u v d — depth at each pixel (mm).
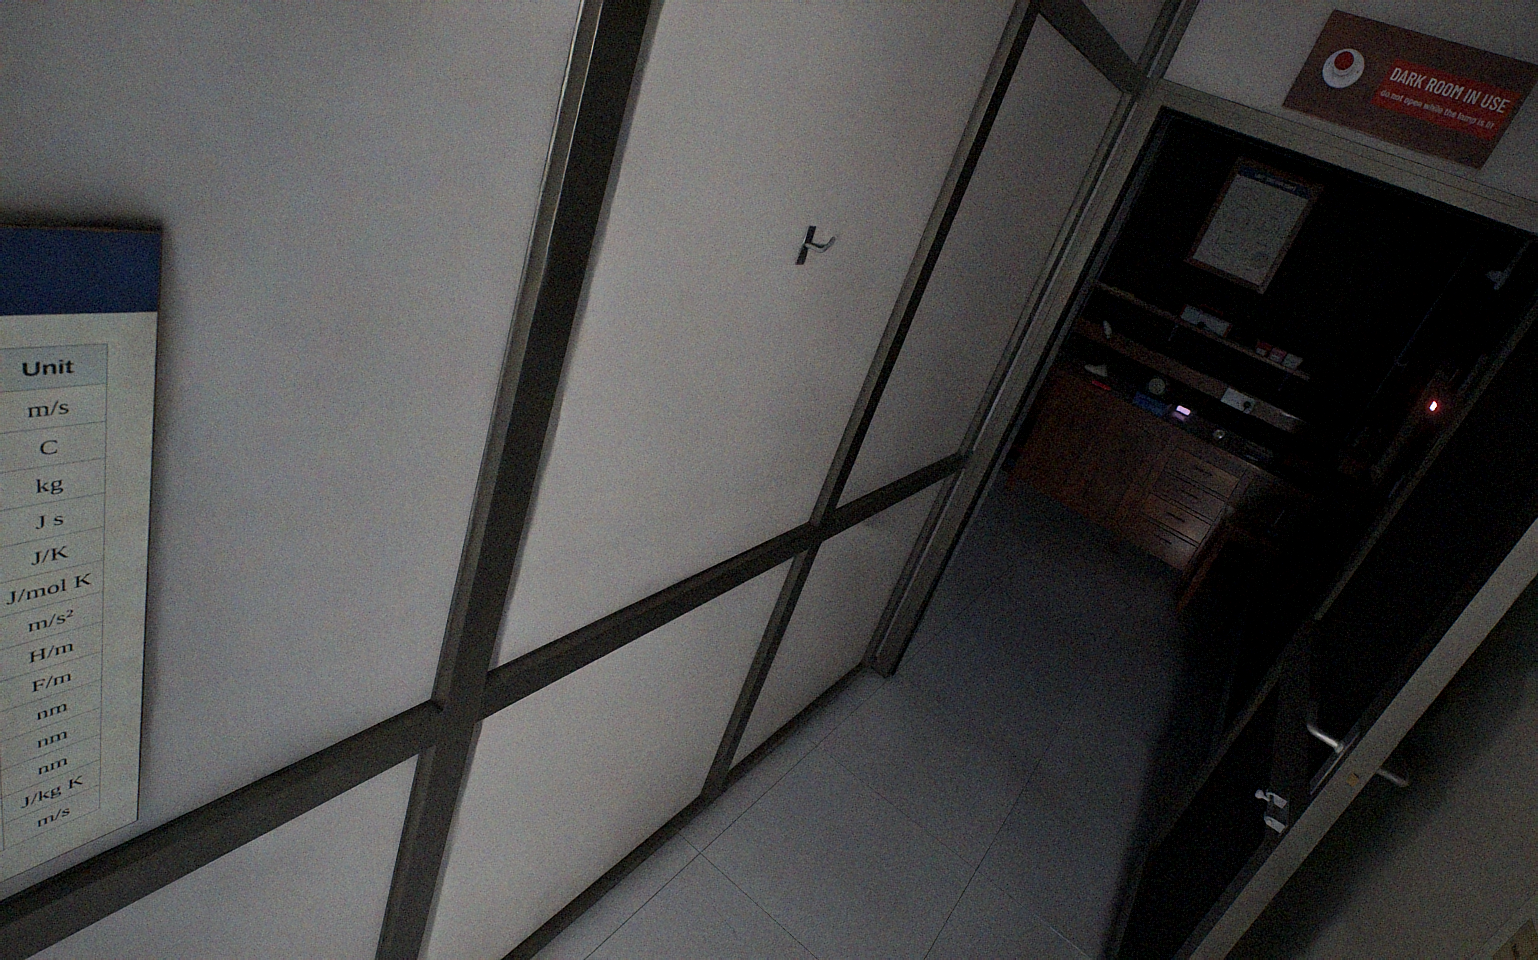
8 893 761
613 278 1017
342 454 824
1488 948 1020
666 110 954
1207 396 5273
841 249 1449
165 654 773
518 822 1506
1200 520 4808
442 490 957
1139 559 5124
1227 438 4982
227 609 803
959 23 1401
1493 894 1114
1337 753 1464
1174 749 3404
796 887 2196
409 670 1062
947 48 1409
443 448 928
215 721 856
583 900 1919
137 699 748
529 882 1670
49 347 567
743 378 1390
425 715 1103
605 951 1873
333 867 1132
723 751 2229
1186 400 5316
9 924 749
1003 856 2552
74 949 851
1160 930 2014
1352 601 2053
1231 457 4644
